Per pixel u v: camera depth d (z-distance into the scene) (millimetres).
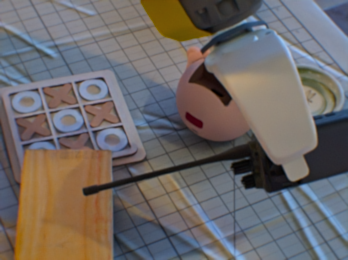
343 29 1374
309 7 1052
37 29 966
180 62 950
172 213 793
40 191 687
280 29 1013
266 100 511
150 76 928
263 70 513
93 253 647
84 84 900
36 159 712
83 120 866
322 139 623
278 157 523
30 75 909
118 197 800
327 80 928
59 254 644
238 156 624
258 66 516
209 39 645
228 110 806
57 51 942
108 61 938
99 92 898
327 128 621
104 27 981
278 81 510
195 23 546
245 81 513
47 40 954
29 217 667
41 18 981
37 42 949
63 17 986
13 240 751
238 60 538
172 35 568
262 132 516
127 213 788
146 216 788
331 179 845
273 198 820
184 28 553
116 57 945
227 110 806
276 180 615
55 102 875
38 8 994
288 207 813
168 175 827
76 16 990
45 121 859
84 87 896
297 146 521
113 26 984
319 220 805
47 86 891
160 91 912
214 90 844
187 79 825
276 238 785
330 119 627
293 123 516
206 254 763
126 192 806
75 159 716
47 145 831
